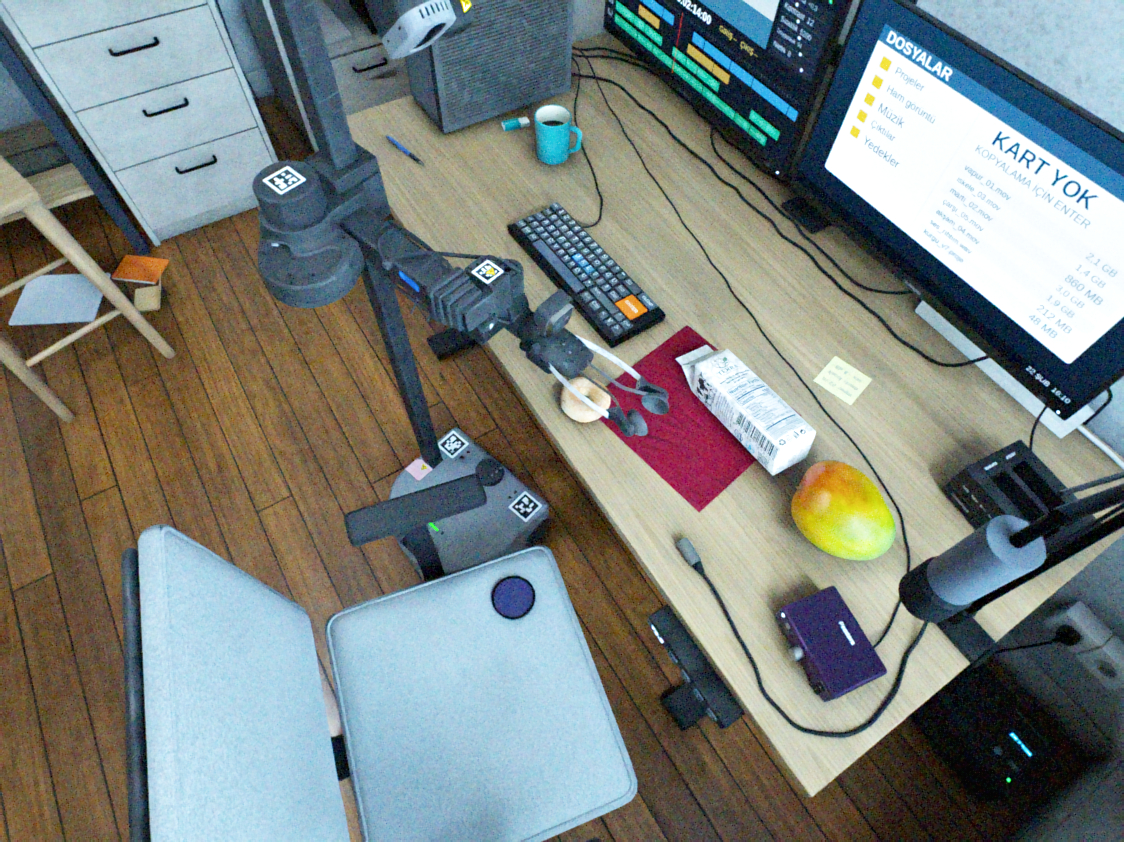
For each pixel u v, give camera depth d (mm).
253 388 1981
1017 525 547
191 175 2153
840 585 979
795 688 902
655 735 1525
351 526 1056
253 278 2208
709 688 923
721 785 1473
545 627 1186
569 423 1111
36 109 1781
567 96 1589
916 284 1100
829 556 1002
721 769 1490
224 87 2010
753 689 900
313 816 817
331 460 1864
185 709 648
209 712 679
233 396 1964
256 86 2678
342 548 1731
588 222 1364
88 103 1849
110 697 1527
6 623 1606
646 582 1713
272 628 892
